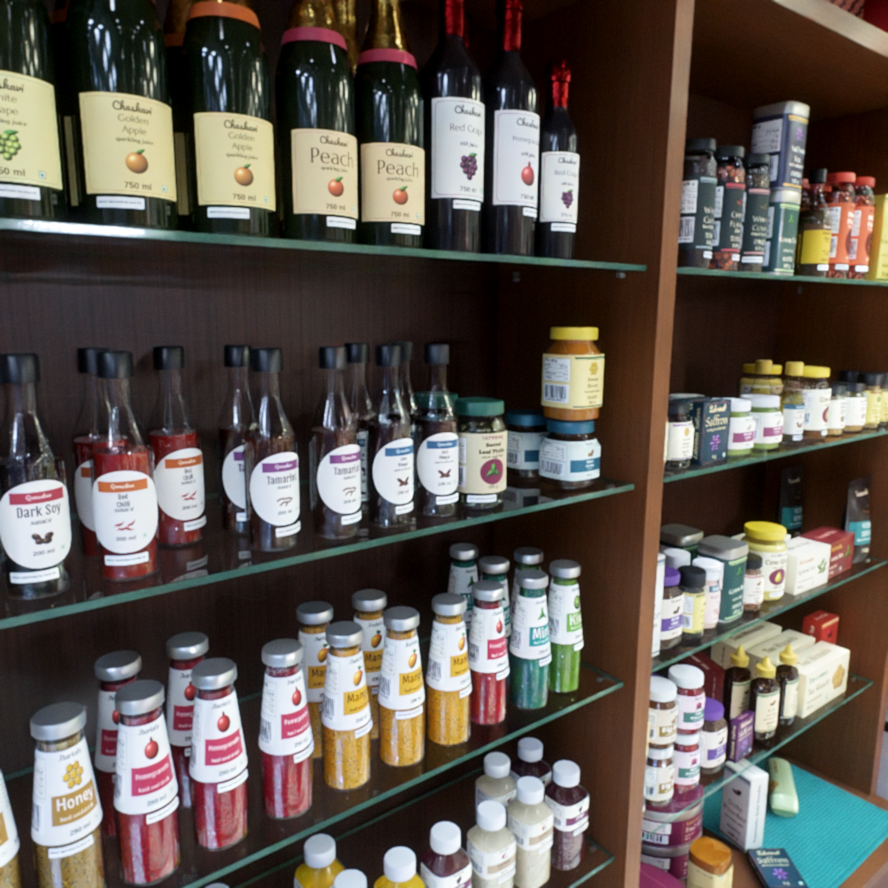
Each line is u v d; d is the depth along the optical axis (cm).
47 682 87.4
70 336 83.5
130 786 67.7
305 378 102.2
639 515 103.3
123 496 62.9
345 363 75.5
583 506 111.5
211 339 93.4
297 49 68.3
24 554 59.3
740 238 117.5
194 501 74.2
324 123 69.0
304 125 68.8
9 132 53.8
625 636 107.6
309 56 68.0
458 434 88.2
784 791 164.0
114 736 73.6
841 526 161.6
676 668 129.3
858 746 173.0
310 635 86.7
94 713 91.3
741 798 152.7
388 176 74.8
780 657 149.6
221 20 62.9
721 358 164.7
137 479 63.4
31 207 55.4
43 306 81.4
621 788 111.3
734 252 112.9
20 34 53.6
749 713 138.9
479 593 93.9
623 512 105.5
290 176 70.1
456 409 88.8
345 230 71.9
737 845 154.7
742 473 177.4
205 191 64.8
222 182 64.5
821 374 138.0
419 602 120.9
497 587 94.9
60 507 60.7
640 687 107.8
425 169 81.0
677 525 141.0
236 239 63.4
